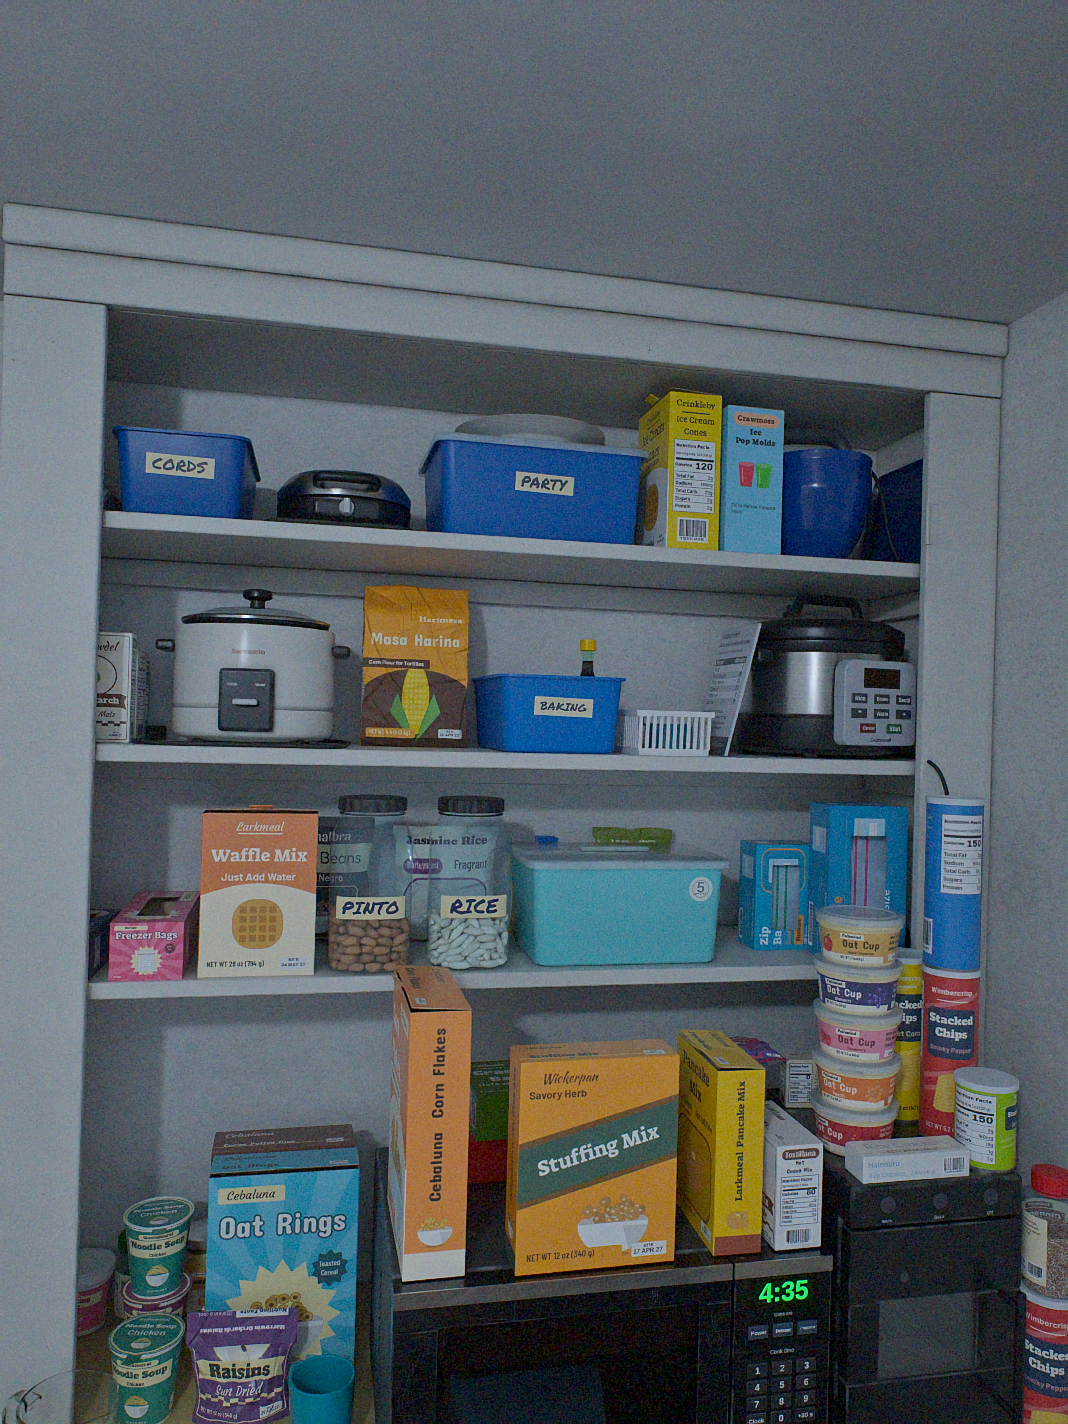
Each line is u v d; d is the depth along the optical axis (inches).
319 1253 55.65
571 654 69.39
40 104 41.18
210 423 64.50
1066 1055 54.94
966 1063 53.93
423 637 61.18
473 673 67.98
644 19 35.36
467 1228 49.64
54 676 50.51
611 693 57.86
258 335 54.73
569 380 60.59
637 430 70.39
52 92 40.33
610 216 49.48
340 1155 57.44
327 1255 55.74
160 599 63.86
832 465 60.79
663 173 45.52
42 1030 50.37
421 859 63.60
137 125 42.53
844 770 60.45
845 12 34.79
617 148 43.57
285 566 64.20
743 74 38.35
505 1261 46.73
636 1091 46.76
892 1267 48.99
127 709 54.99
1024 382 59.84
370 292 53.68
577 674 69.47
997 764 61.21
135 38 36.91
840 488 60.81
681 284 56.96
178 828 64.07
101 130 43.01
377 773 65.68
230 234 51.68
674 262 54.26
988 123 41.20
